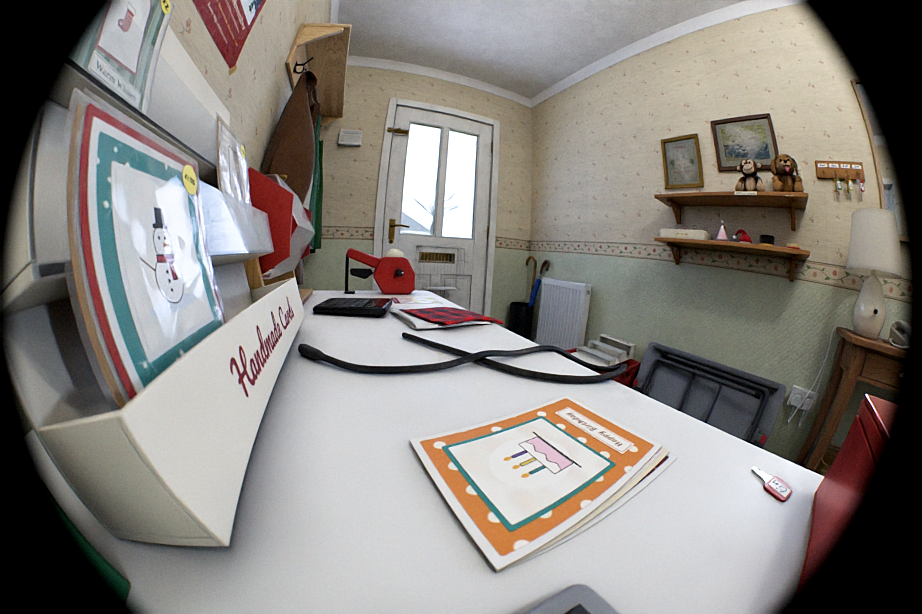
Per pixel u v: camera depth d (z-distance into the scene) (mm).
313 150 816
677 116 951
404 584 62
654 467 119
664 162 1102
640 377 1239
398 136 1794
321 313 487
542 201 2181
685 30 648
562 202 1959
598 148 1557
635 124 1235
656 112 1071
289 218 402
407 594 57
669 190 1120
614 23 890
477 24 1176
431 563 74
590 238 1725
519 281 2394
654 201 1225
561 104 1809
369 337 376
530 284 2376
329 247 1749
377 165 1777
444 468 135
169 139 101
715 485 85
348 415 184
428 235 2022
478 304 2272
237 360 118
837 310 295
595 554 71
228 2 172
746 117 568
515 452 150
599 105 1461
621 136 1357
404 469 136
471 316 510
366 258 726
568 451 147
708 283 952
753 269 712
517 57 1505
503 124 2098
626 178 1388
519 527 92
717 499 74
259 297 337
